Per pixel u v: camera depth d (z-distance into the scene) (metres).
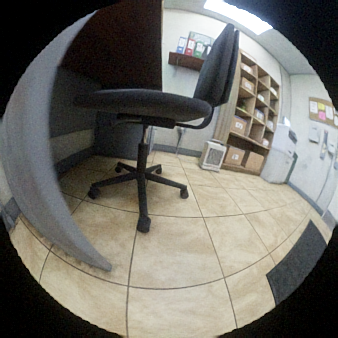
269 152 1.165
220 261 0.247
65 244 0.091
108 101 0.196
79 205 0.343
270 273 0.123
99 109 0.243
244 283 0.137
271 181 1.163
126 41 0.158
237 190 0.771
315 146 0.565
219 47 0.146
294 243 0.195
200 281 0.181
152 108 0.229
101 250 0.218
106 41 0.126
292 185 1.190
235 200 0.629
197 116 0.238
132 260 0.225
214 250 0.293
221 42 0.128
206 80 0.254
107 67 0.340
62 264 0.096
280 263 0.138
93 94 0.181
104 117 0.751
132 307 0.078
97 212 0.352
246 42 0.523
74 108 0.426
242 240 0.328
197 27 0.514
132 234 0.315
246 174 1.259
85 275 0.115
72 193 0.384
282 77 0.733
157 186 0.639
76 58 0.148
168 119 0.345
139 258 0.238
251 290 0.096
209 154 0.999
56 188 0.063
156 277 0.188
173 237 0.339
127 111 0.269
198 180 0.819
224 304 0.082
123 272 0.179
